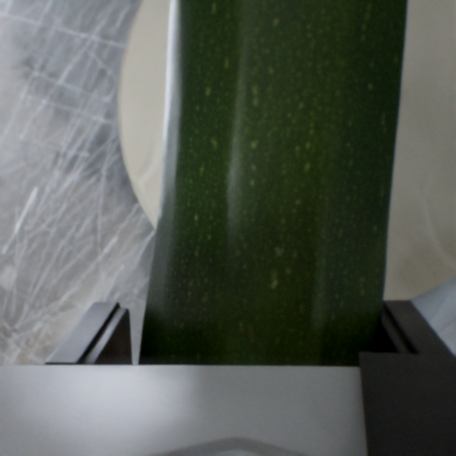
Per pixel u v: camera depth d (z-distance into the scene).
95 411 0.062
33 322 0.271
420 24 0.217
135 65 0.224
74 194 0.249
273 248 0.112
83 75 0.233
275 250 0.112
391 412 0.054
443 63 0.221
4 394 0.067
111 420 0.060
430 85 0.224
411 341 0.112
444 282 0.251
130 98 0.229
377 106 0.110
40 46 0.230
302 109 0.106
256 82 0.106
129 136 0.234
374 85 0.109
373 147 0.112
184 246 0.119
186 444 0.055
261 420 0.058
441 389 0.059
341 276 0.114
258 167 0.109
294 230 0.111
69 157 0.244
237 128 0.108
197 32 0.109
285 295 0.113
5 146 0.243
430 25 0.217
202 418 0.059
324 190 0.109
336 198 0.110
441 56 0.221
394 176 0.236
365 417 0.053
